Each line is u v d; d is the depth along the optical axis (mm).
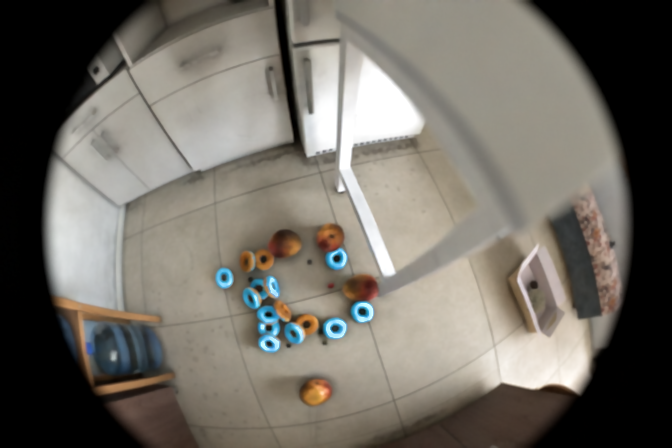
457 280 1024
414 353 897
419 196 1187
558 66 71
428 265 447
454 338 916
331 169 1232
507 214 199
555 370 755
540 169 134
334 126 1018
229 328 914
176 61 513
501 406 547
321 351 900
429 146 1325
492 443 359
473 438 448
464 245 310
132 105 570
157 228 1079
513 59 109
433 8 152
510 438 326
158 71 503
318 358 887
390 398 812
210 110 808
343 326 916
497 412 524
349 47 453
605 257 631
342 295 996
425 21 177
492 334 911
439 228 1123
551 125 105
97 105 434
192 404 726
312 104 807
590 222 746
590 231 748
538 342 860
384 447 633
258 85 796
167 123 745
